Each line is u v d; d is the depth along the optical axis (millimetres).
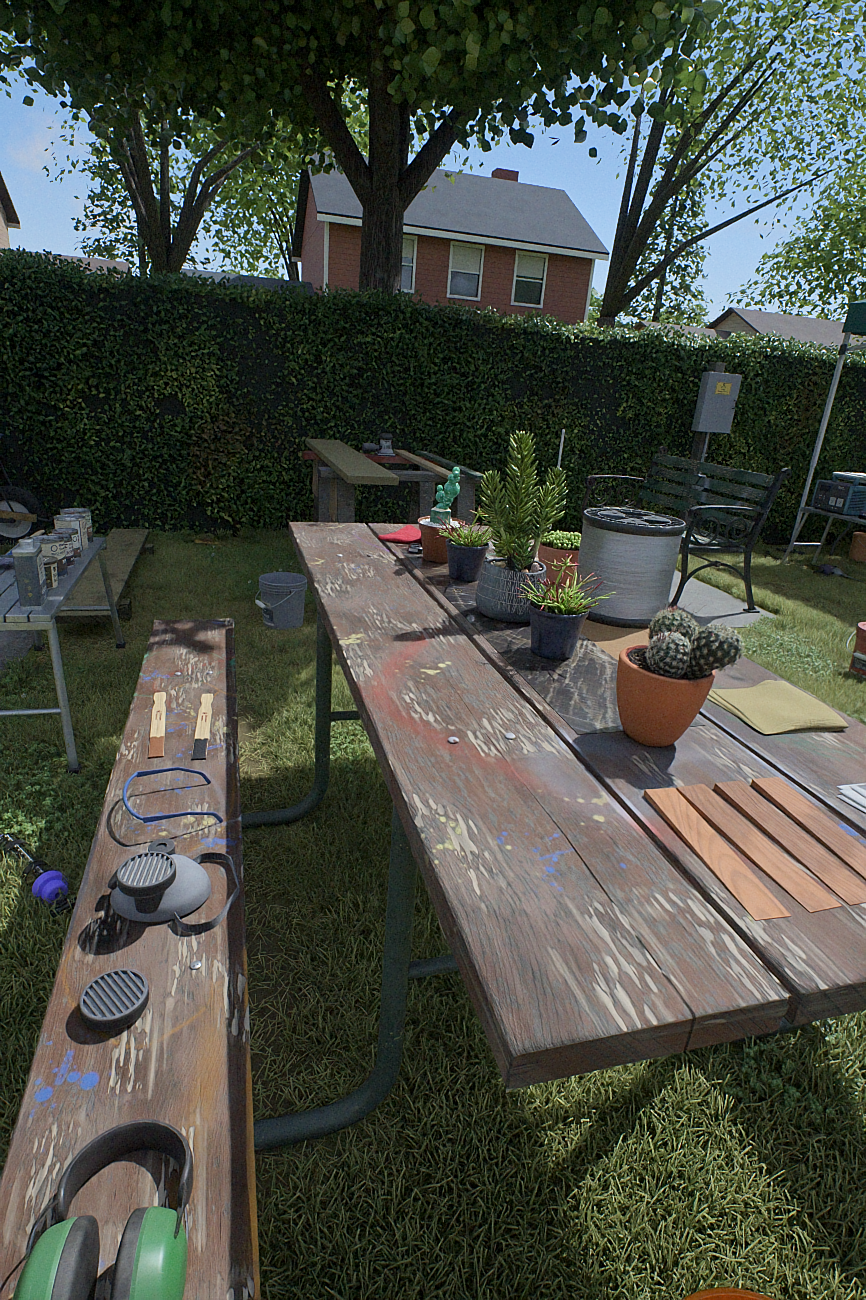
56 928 1456
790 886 650
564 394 5451
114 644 3056
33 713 2016
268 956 1482
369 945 1500
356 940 1533
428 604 1409
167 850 1020
